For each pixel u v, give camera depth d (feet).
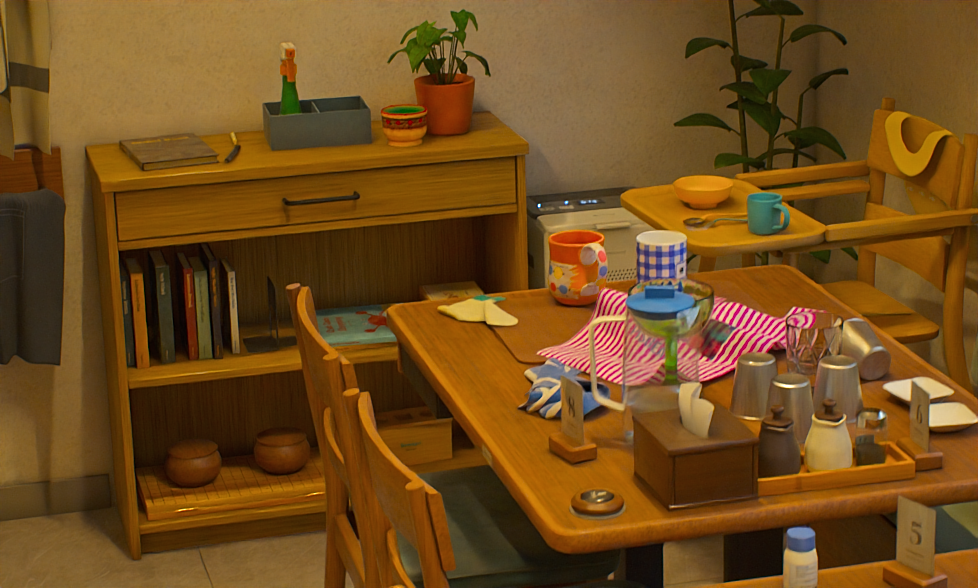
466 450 16.422
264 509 15.496
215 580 14.986
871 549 12.607
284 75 15.295
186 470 15.545
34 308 15.352
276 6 15.570
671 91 16.431
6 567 15.283
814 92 16.703
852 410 10.561
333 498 12.412
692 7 16.300
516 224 15.409
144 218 14.731
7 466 15.968
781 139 16.738
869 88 15.780
